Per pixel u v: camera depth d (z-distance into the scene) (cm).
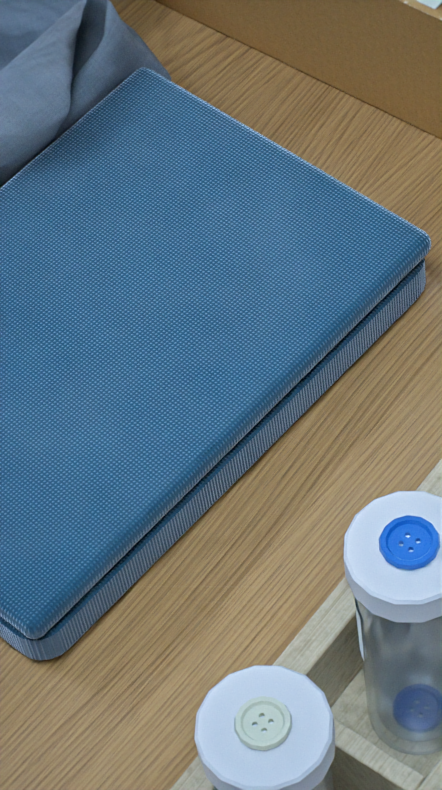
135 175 88.5
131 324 83.9
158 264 85.6
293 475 83.2
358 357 85.5
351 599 73.8
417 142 92.7
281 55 95.9
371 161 92.3
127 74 92.4
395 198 91.0
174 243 86.1
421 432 83.7
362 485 82.6
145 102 91.0
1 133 88.5
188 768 70.7
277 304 83.8
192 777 70.5
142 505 78.8
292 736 62.8
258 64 96.5
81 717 77.9
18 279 85.9
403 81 91.3
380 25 89.5
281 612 79.6
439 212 90.2
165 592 80.6
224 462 81.2
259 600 80.0
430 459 82.9
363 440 83.8
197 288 84.6
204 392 81.6
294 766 62.2
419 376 85.3
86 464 80.2
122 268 85.7
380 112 94.0
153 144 89.5
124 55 91.5
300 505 82.3
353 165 92.3
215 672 78.4
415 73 90.3
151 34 98.3
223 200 87.2
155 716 77.6
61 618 77.9
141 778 76.2
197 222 86.7
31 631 76.5
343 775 72.3
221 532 82.0
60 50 89.5
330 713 63.2
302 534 81.5
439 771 69.7
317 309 83.4
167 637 79.5
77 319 84.3
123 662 79.0
